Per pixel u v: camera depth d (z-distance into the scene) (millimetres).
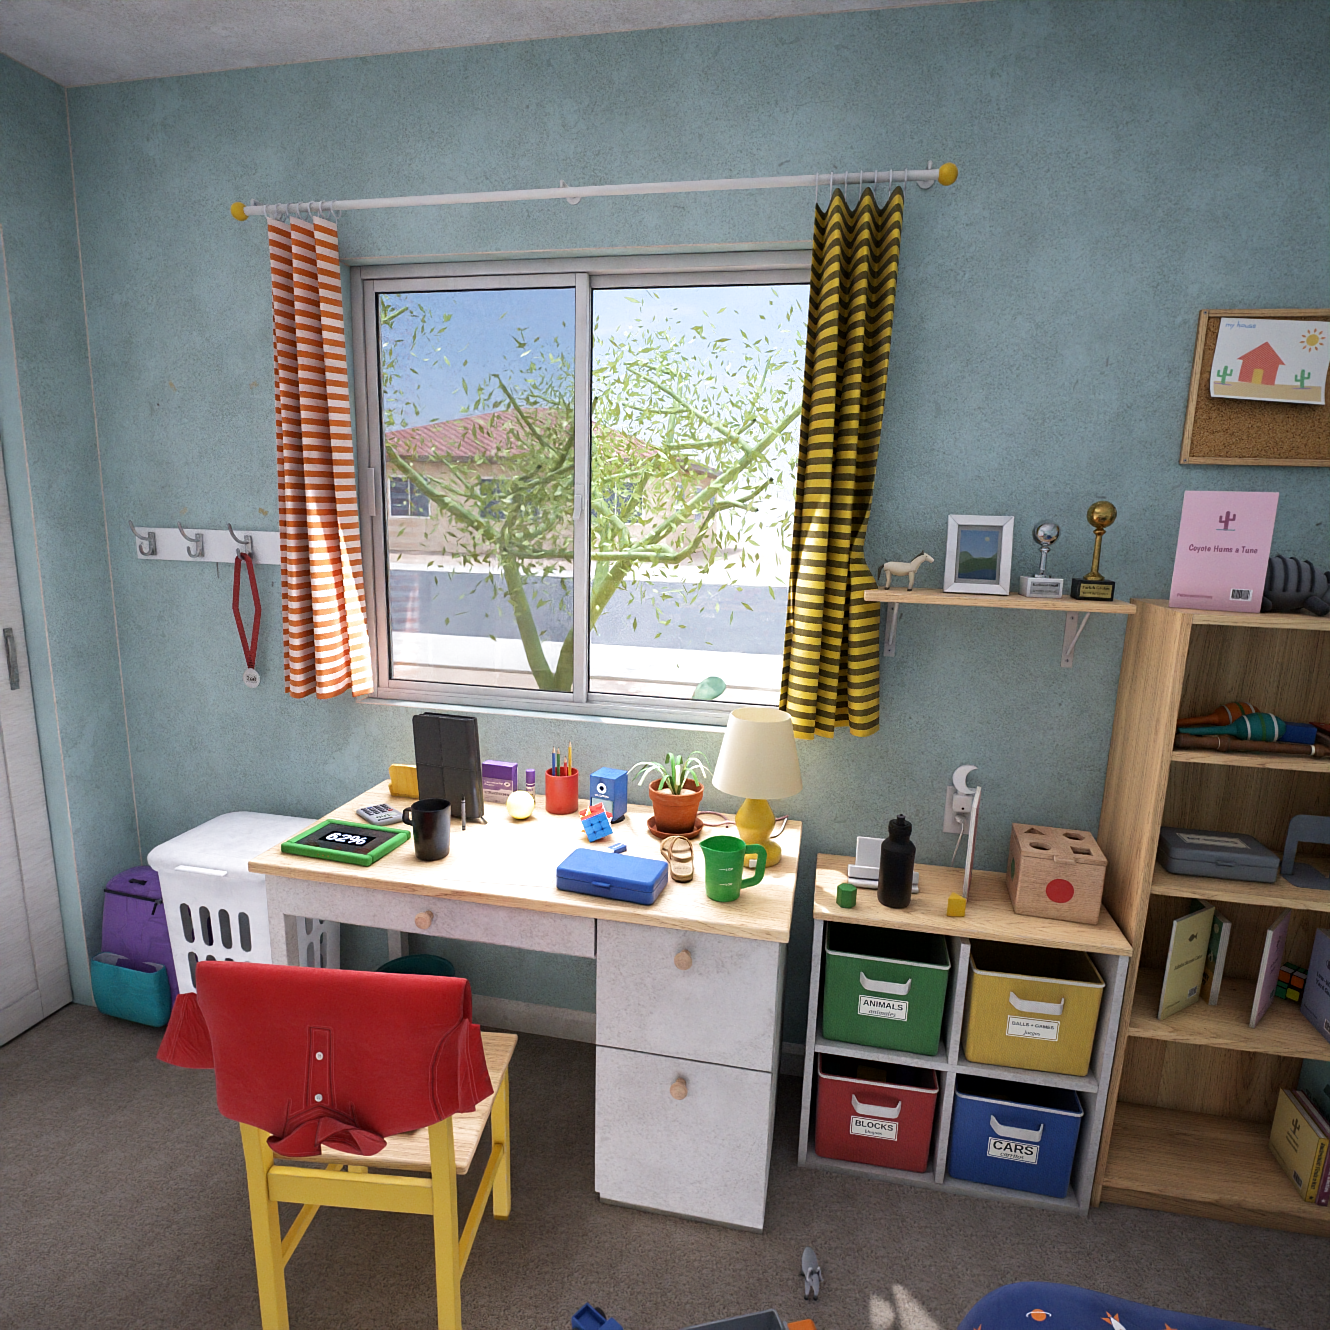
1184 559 1524
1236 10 1500
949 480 1757
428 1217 1633
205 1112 1893
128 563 2222
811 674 1743
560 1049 2159
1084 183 1603
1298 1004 1704
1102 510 1606
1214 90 1530
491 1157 1559
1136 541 1703
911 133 1648
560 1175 1749
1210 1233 1637
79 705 2171
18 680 2055
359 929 2289
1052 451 1705
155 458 2145
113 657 2267
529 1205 1670
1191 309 1605
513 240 1851
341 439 1916
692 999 1507
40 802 2146
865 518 1684
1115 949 1554
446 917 1583
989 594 1687
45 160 1970
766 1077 1506
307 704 2188
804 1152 1780
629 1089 1571
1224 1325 916
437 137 1842
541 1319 1432
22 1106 1888
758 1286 1506
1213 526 1496
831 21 1640
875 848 1812
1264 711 1691
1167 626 1518
